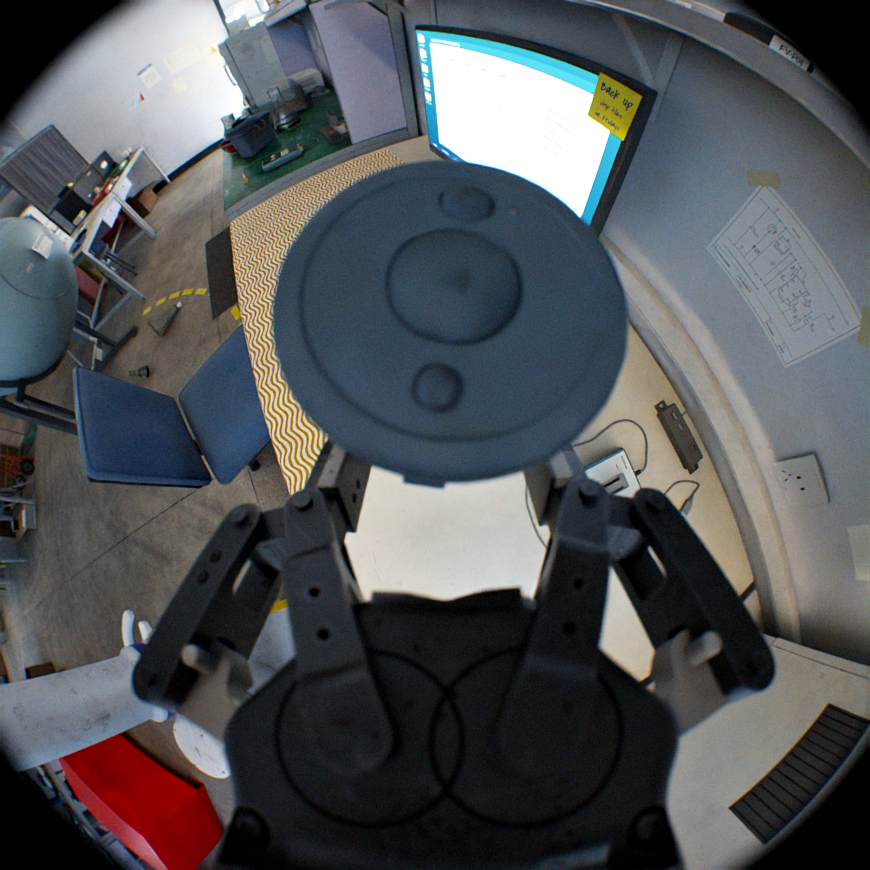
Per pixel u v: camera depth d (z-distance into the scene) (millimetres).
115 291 1914
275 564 78
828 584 203
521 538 462
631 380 501
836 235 97
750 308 268
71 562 1319
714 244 272
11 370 565
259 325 600
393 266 50
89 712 150
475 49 228
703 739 214
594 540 61
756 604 368
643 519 64
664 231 342
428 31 245
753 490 352
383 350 50
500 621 50
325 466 90
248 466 1330
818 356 187
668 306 423
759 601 380
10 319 465
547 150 296
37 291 571
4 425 2007
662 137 230
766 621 356
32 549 1403
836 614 174
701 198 246
